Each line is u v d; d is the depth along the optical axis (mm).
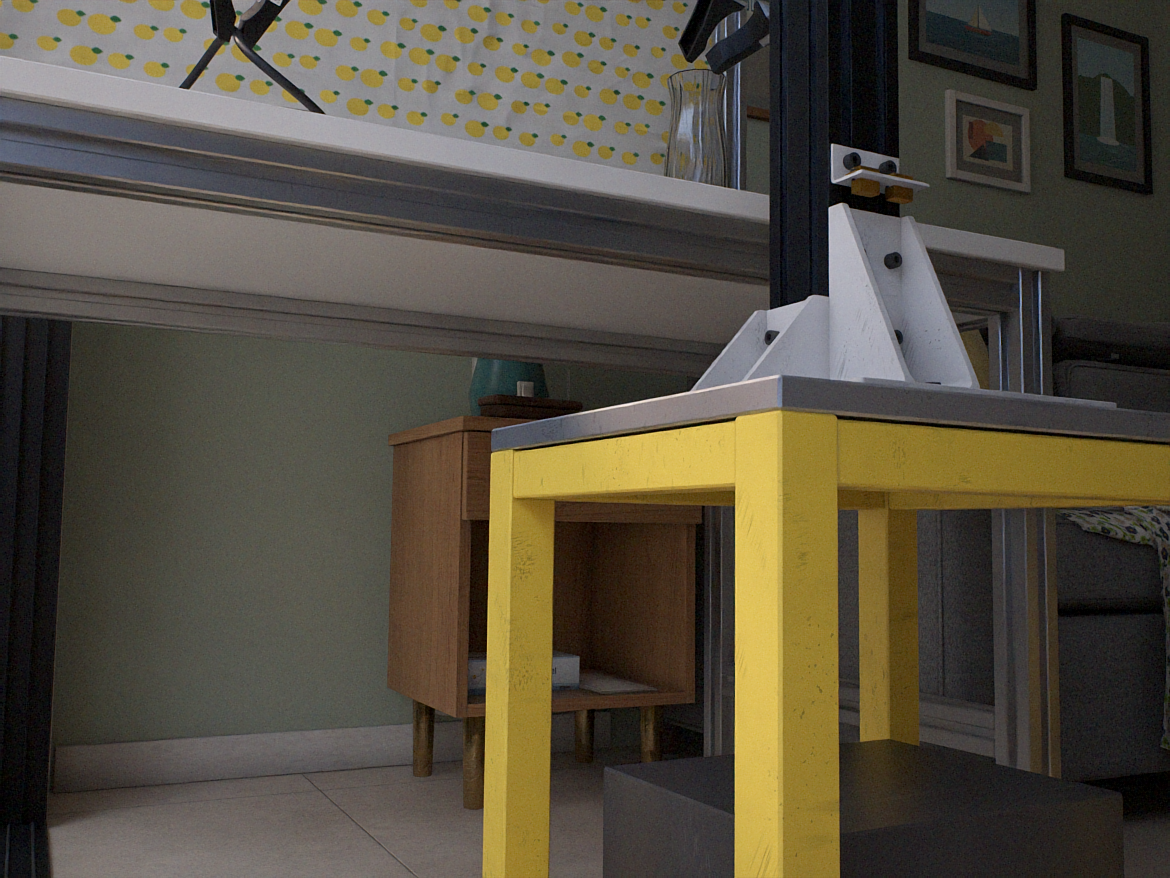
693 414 554
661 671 1835
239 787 1760
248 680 1848
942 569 1415
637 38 1682
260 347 1895
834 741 496
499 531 752
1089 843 657
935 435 540
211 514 1841
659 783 682
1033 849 634
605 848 722
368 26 1490
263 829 1514
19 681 1509
